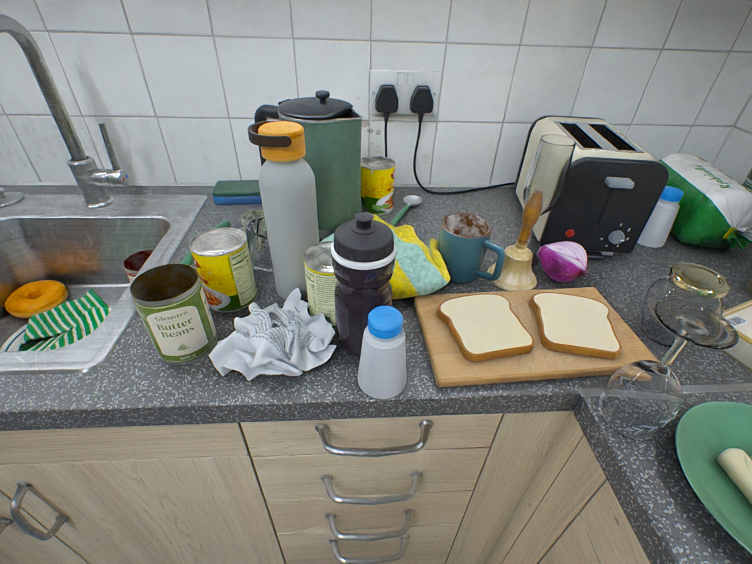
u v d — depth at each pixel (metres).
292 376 0.493
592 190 0.646
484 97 0.846
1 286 0.785
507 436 0.610
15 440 0.539
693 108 0.887
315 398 0.468
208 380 0.484
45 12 0.711
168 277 0.501
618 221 0.676
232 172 0.914
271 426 0.555
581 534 0.556
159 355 0.500
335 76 0.803
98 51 0.752
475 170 0.947
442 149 0.910
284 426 0.557
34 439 0.540
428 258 0.629
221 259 0.526
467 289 0.643
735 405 0.457
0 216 0.776
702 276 0.509
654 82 0.847
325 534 0.803
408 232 0.729
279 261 0.563
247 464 0.615
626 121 0.896
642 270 0.702
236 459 0.604
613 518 0.487
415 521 0.790
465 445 0.619
